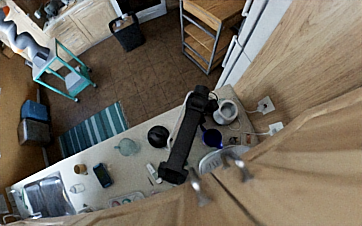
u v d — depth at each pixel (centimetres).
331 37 19.1
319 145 13.6
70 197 78.8
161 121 88.5
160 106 185.6
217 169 33.6
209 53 170.9
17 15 73.3
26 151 134.9
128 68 200.4
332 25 17.0
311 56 28.5
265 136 73.6
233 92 90.4
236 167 27.5
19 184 79.8
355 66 15.1
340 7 11.9
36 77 105.8
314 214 5.4
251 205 11.9
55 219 29.2
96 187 80.6
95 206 77.5
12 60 132.4
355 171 5.2
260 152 28.9
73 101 194.5
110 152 85.6
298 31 28.8
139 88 192.5
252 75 63.9
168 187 79.7
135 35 181.7
